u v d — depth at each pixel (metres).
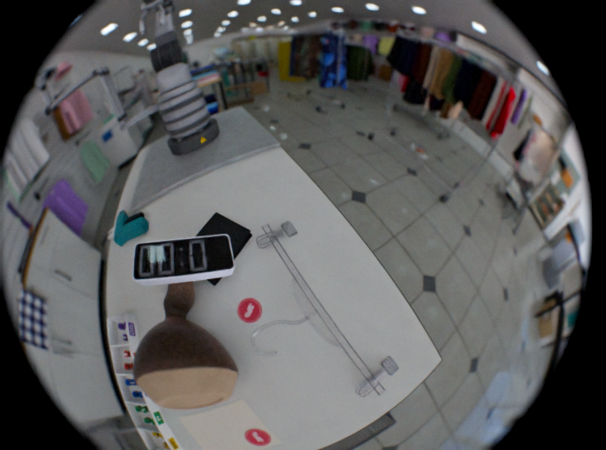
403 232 1.029
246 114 0.625
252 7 1.812
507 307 0.537
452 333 0.606
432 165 1.501
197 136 0.446
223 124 0.581
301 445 0.104
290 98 2.681
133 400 0.096
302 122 1.963
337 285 0.255
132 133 1.666
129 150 1.722
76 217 0.687
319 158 1.487
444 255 0.907
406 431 0.300
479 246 0.906
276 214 0.335
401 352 0.182
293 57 1.983
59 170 0.498
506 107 0.287
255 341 0.209
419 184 1.304
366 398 0.148
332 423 0.128
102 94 1.052
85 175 0.969
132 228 0.296
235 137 0.500
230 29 3.666
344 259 0.279
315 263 0.277
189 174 0.403
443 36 1.081
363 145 1.637
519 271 0.658
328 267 0.272
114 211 1.262
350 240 0.298
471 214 1.100
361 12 1.883
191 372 0.098
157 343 0.105
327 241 0.299
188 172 0.409
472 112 0.552
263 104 2.516
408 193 1.235
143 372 0.075
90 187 1.070
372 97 3.017
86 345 0.313
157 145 0.561
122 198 0.403
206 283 0.258
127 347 0.166
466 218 1.076
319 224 0.319
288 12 2.491
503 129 0.382
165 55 0.221
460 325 0.618
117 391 0.316
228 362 0.138
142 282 0.170
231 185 0.388
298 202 0.351
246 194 0.369
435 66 0.638
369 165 1.432
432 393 0.417
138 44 1.341
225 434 0.109
